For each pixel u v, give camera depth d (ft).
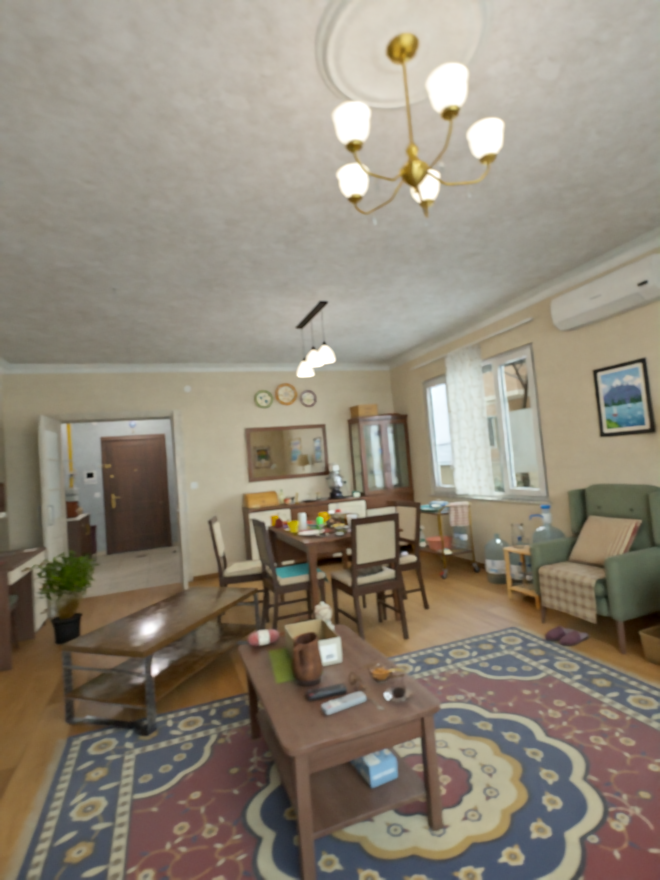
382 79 5.698
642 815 5.467
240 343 17.166
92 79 5.391
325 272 11.406
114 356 17.508
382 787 5.713
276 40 5.092
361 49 5.255
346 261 10.878
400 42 5.128
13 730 8.602
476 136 5.066
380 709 5.518
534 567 11.642
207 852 5.458
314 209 8.539
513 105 6.356
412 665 9.880
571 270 12.638
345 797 5.596
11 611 13.543
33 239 8.764
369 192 8.142
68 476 25.849
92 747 7.816
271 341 17.247
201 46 5.089
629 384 11.660
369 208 8.662
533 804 5.774
